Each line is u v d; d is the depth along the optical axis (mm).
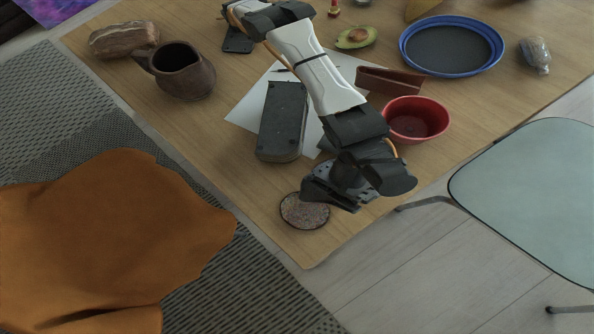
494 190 1091
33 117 2070
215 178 978
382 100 979
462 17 1003
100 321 1009
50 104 2085
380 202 878
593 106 1544
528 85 924
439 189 1525
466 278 1384
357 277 1452
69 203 1317
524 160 1111
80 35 1288
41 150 1969
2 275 1006
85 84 2097
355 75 1024
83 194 1322
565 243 1003
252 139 1004
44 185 1405
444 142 906
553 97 901
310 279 1480
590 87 1577
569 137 1111
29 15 2326
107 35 1161
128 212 1262
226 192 957
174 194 1273
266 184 946
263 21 718
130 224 1244
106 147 1900
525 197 1067
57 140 1976
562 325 1273
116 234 1239
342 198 775
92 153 1901
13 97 2159
